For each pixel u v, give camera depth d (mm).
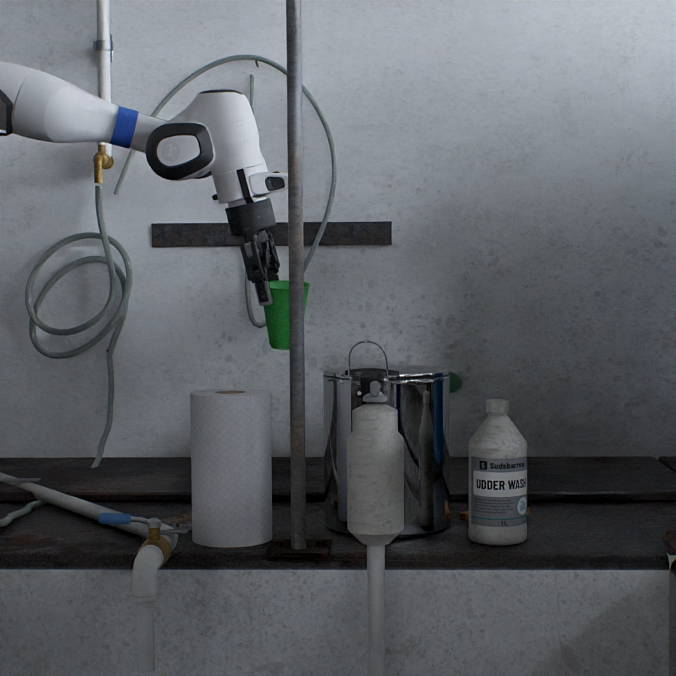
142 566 1686
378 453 1717
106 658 1837
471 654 1819
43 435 2684
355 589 1819
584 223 2620
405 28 2609
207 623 1829
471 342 2642
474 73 2610
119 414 2676
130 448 2679
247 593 1825
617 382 2637
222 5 2619
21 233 2660
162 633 1832
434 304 2640
